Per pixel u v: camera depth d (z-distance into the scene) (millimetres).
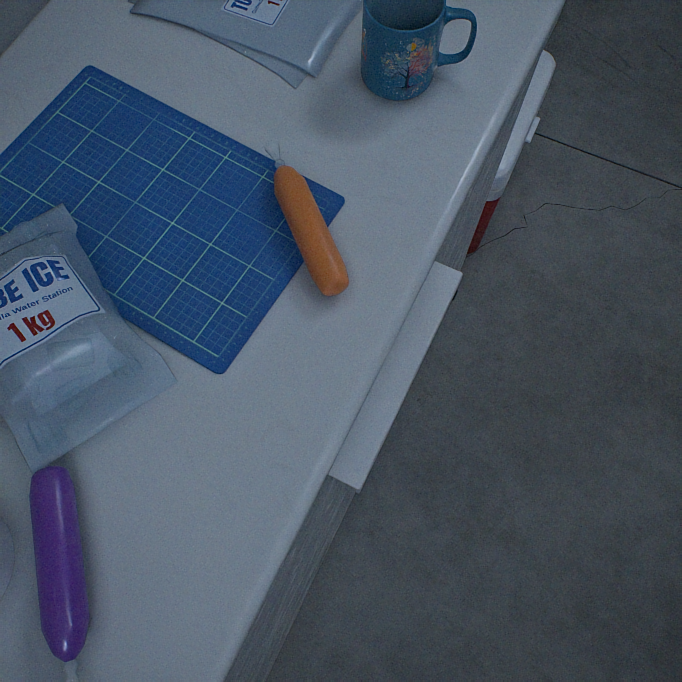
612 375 1554
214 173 735
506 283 1644
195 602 573
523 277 1650
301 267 694
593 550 1410
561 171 1766
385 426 653
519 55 799
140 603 573
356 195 727
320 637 1348
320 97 777
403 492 1454
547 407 1526
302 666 1329
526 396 1535
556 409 1524
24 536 594
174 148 747
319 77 788
